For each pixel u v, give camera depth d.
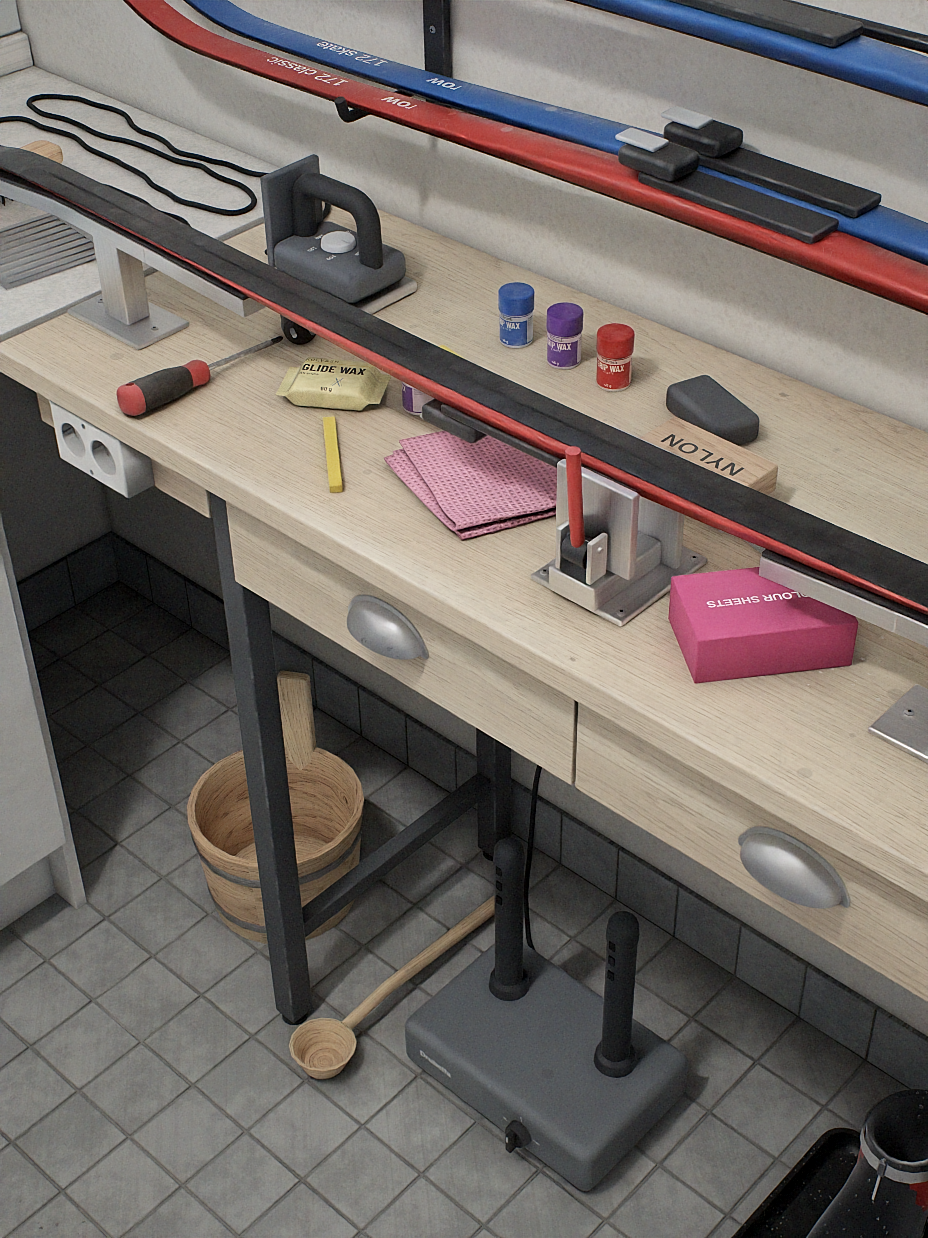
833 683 1.382
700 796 1.413
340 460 1.643
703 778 1.399
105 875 2.458
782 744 1.328
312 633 2.643
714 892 2.253
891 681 1.383
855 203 1.530
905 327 1.629
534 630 1.440
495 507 1.555
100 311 1.864
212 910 2.404
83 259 1.965
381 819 2.534
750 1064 2.189
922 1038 2.094
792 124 1.609
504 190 1.907
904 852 1.239
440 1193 2.054
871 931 1.347
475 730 2.460
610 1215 2.031
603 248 1.846
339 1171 2.080
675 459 1.412
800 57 1.405
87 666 2.816
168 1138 2.120
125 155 2.188
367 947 2.347
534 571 1.503
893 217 1.531
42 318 1.873
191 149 2.199
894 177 1.561
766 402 1.710
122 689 2.770
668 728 1.348
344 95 1.812
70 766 2.634
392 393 1.736
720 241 1.732
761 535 1.332
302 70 1.874
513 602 1.470
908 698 1.358
